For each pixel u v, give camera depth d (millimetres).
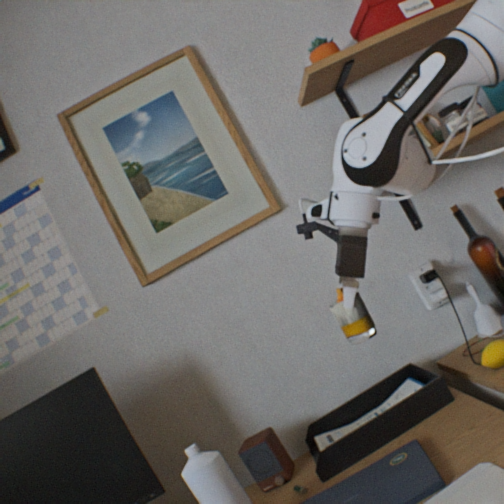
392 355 1462
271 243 1436
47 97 1369
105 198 1365
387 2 1331
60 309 1329
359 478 989
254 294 1417
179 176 1402
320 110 1490
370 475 977
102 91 1375
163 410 1352
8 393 1285
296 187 1460
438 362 1440
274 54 1483
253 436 1281
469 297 1512
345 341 1445
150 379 1354
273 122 1466
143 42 1426
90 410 1106
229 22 1471
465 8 1367
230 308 1404
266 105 1467
